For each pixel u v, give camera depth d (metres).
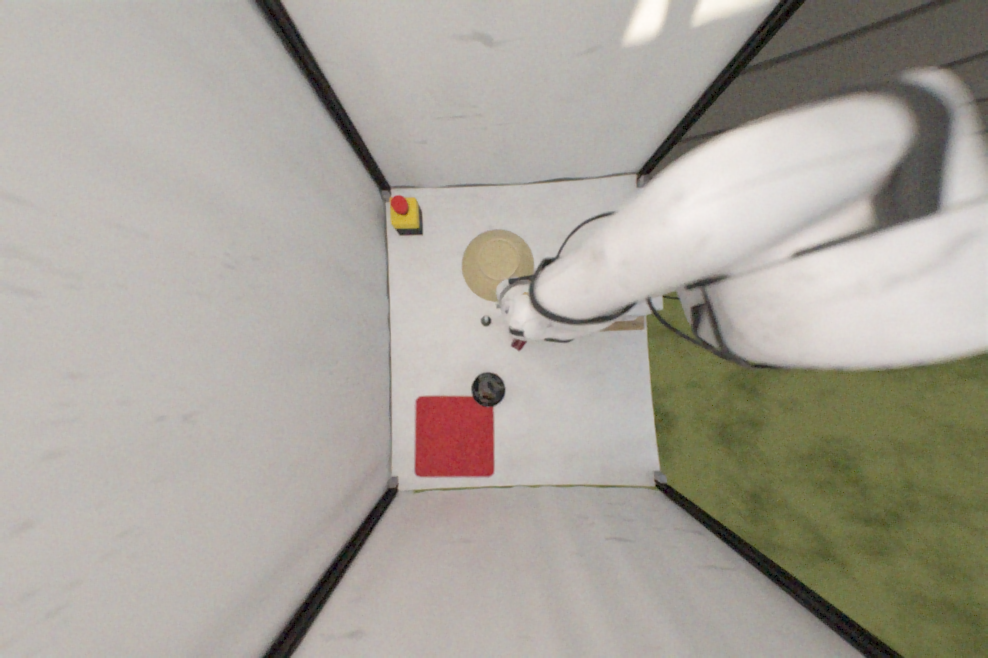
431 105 0.438
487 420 0.586
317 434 0.354
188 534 0.232
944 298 0.145
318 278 0.362
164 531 0.220
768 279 0.168
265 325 0.280
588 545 0.420
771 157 0.121
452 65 0.391
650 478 0.580
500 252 0.562
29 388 0.173
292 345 0.314
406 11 0.349
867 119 0.130
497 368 0.593
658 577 0.378
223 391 0.244
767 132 0.125
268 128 0.322
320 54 0.391
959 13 0.763
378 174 0.549
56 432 0.179
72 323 0.182
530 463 0.583
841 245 0.152
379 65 0.390
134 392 0.200
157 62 0.241
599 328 0.276
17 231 0.176
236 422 0.254
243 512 0.267
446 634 0.311
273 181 0.312
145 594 0.217
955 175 0.144
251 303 0.269
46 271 0.178
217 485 0.245
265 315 0.281
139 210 0.210
